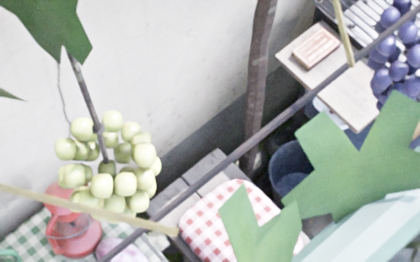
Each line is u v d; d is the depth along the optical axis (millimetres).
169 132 2235
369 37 2256
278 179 2756
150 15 1736
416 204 414
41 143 1793
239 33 2105
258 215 2186
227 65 2192
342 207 409
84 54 477
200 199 2257
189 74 2068
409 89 858
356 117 2009
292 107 402
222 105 2364
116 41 1714
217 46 2068
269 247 341
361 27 2271
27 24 510
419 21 2282
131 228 1896
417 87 855
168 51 1905
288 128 2867
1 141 1674
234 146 2680
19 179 1837
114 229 1894
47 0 476
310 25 2403
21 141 1729
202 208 2195
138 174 721
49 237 1687
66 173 699
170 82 2025
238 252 323
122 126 751
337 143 386
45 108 1703
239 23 2063
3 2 503
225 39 2072
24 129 1704
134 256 1798
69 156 726
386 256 409
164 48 1881
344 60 2087
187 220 2179
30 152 1787
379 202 414
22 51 1509
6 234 1982
